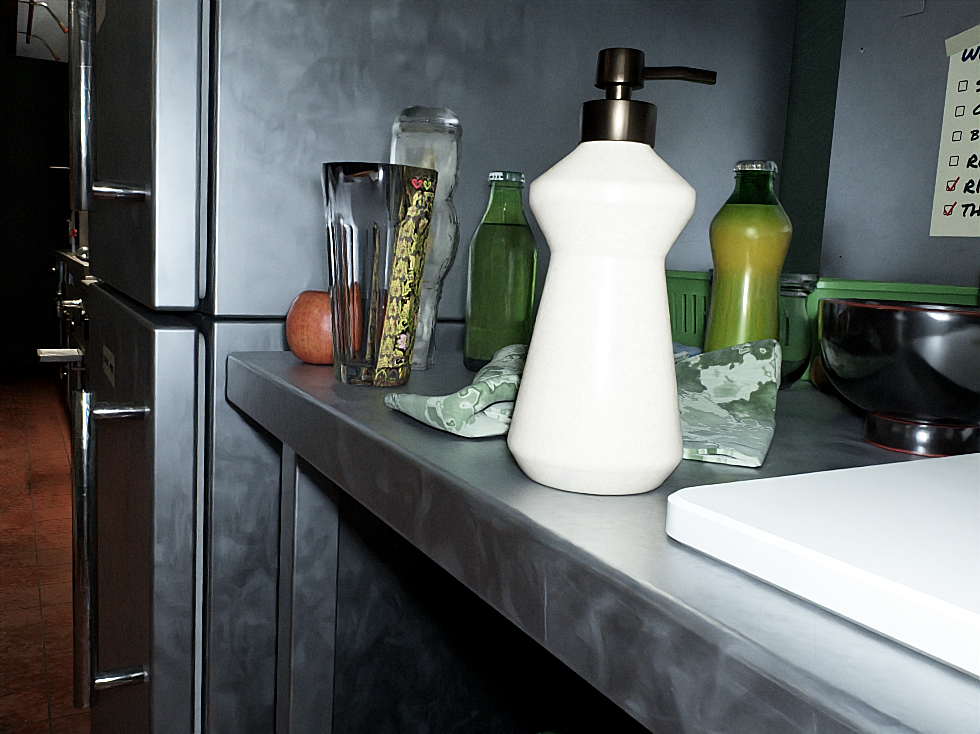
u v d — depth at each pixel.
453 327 0.901
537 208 0.346
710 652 0.224
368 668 0.908
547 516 0.312
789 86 1.087
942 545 0.253
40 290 5.690
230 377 0.713
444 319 0.897
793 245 1.085
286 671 0.725
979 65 0.871
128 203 0.891
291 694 0.720
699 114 1.017
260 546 0.834
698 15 0.997
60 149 5.635
